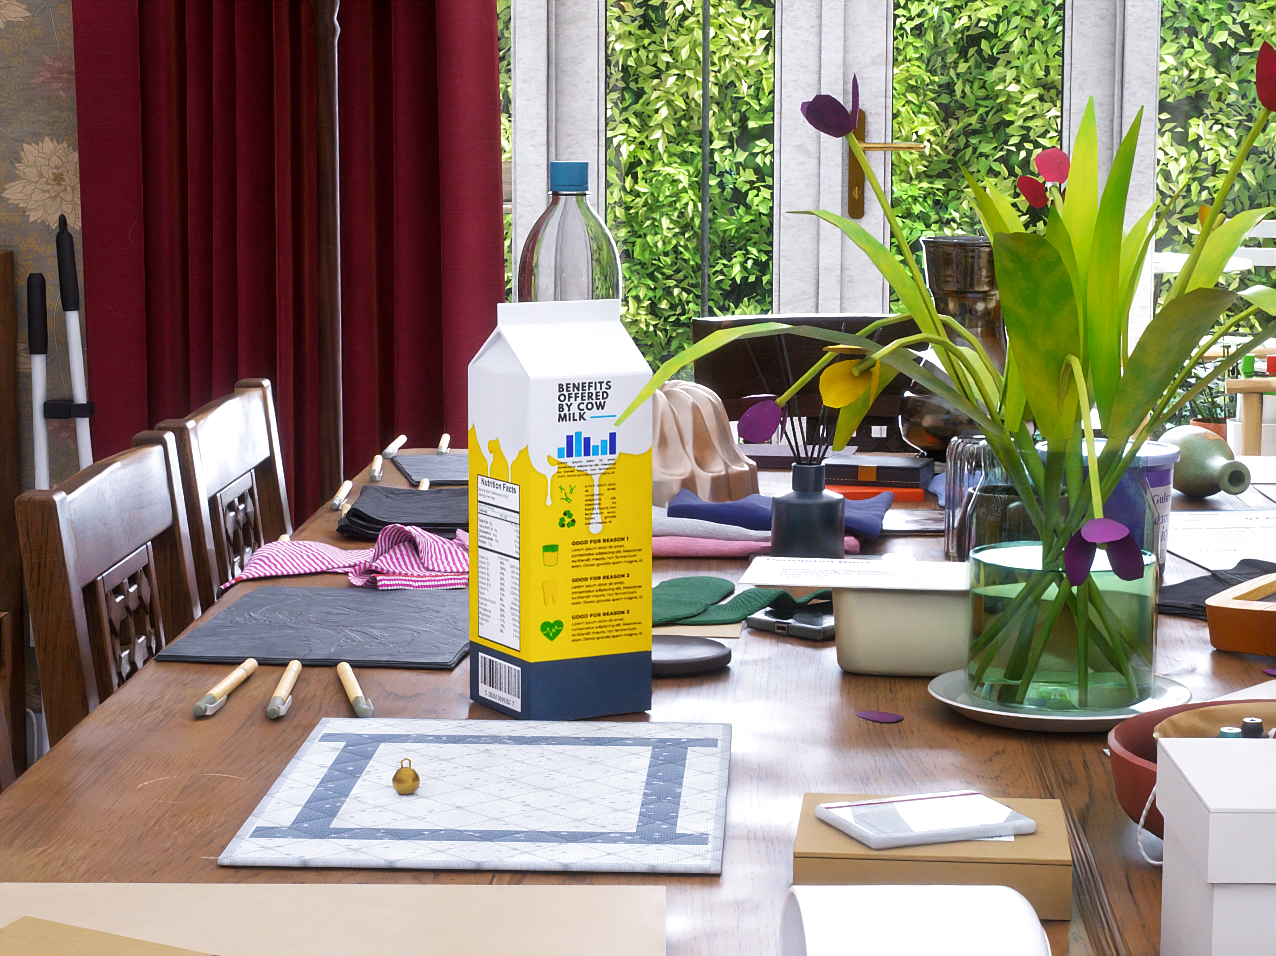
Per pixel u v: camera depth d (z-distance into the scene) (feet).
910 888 3.653
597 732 5.704
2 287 13.679
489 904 4.464
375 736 5.663
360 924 4.354
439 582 7.416
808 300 18.524
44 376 13.169
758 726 5.838
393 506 8.566
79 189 13.896
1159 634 6.852
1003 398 5.936
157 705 6.007
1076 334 5.556
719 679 6.306
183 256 13.743
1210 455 9.000
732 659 6.519
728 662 6.415
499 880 4.681
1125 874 4.726
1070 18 18.207
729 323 10.863
